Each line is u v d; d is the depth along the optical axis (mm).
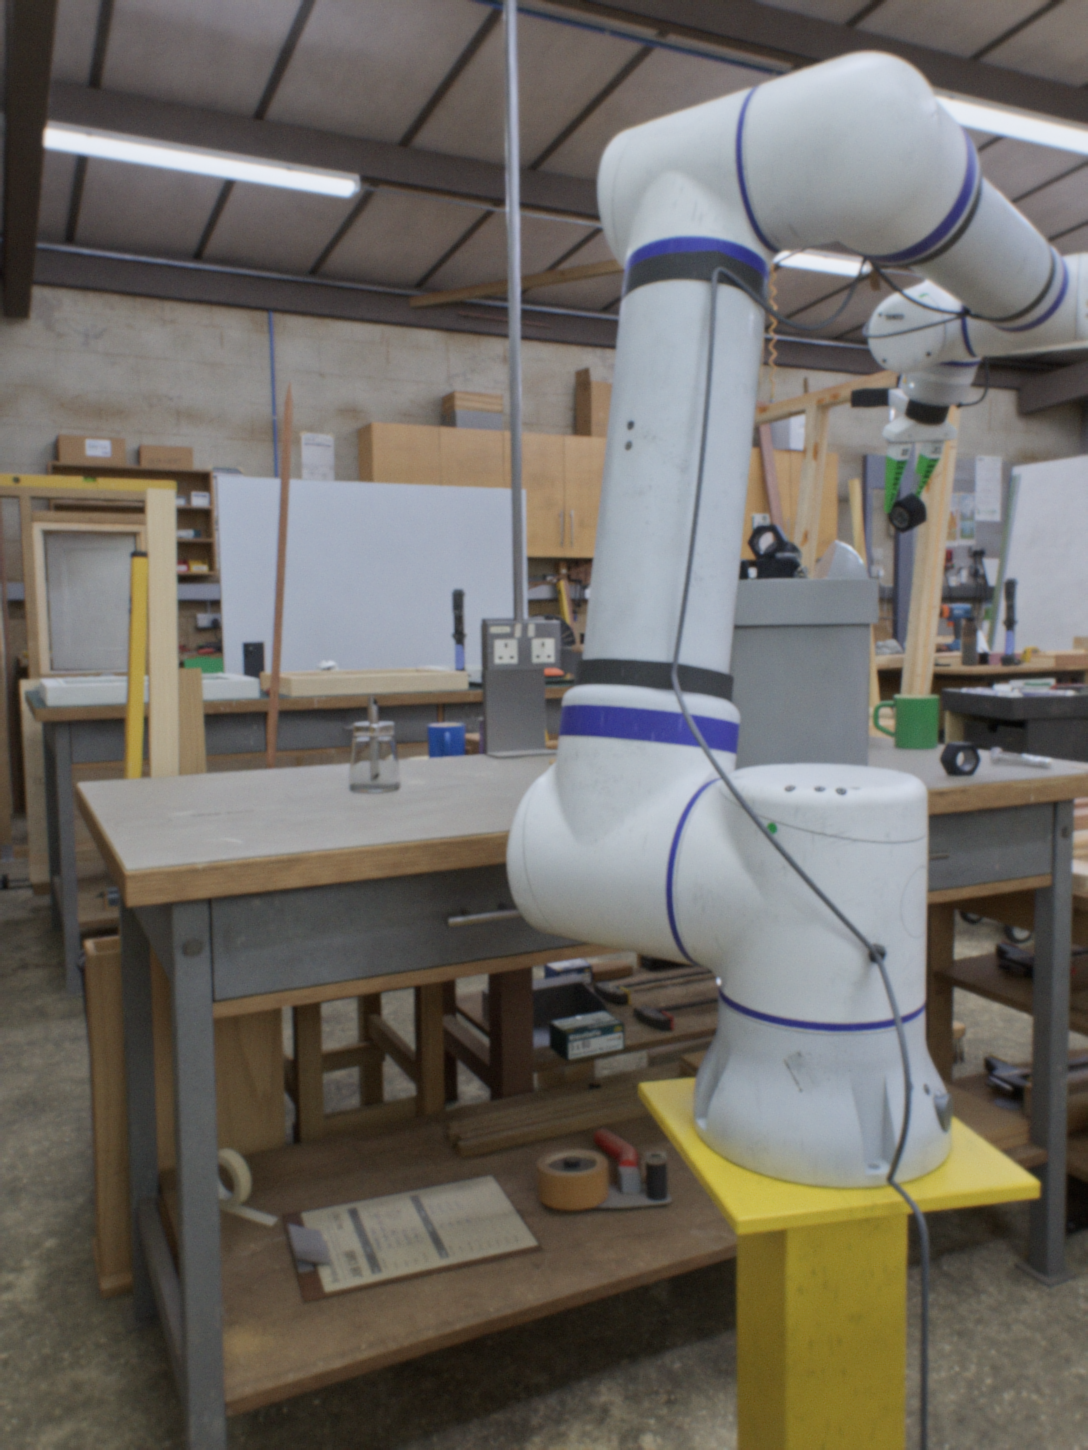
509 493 5505
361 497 5194
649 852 902
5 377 6630
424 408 7750
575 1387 1640
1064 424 10439
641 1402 1608
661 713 931
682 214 977
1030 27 4971
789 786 829
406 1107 2209
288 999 1299
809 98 910
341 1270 1542
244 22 4664
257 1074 1989
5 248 5700
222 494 4932
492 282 7337
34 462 6728
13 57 3993
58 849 4067
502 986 2177
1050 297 1283
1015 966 2237
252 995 1285
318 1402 1614
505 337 7957
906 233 986
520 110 5436
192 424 7098
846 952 819
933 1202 807
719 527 968
